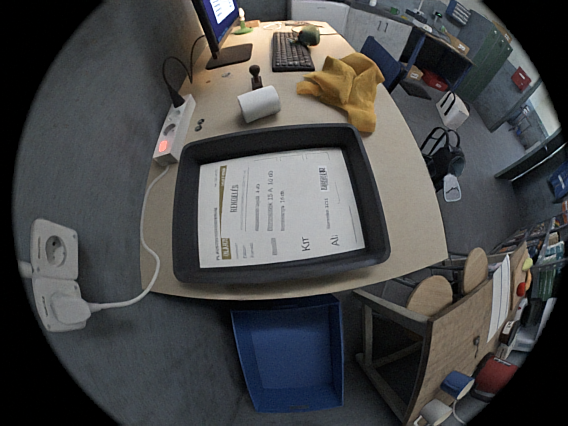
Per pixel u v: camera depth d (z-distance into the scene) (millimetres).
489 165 1266
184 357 301
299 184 320
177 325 339
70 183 109
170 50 312
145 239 291
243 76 433
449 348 211
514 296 195
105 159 192
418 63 1680
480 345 182
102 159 183
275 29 594
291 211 305
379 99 406
